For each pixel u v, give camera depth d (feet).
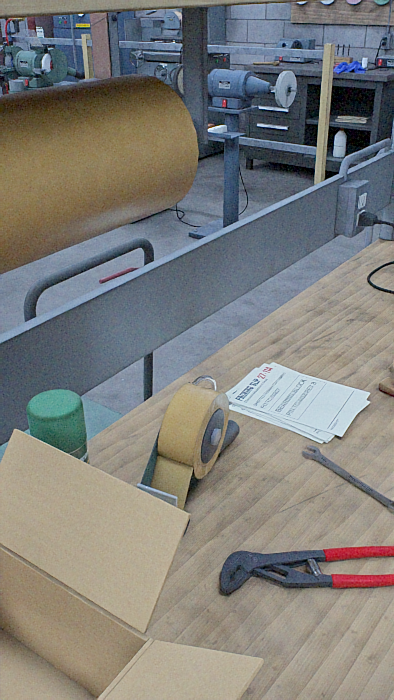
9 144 1.704
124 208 2.089
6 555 2.026
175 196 2.319
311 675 2.170
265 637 2.300
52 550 1.930
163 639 2.299
